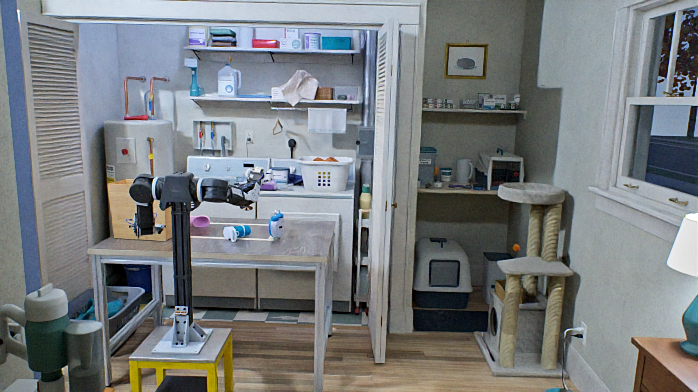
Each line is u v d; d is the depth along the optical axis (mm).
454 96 4376
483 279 4323
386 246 3073
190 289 2385
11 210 1265
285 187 3952
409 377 3076
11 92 1252
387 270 3099
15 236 1283
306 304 3920
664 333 2196
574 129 3193
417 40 3296
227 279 3881
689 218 1728
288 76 4378
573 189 3180
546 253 3196
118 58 4384
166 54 4369
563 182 3341
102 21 3371
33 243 1354
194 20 3331
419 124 3416
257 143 4486
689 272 1612
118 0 3303
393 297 3618
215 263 2722
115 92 4351
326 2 3259
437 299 4094
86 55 3880
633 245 2465
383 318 3155
